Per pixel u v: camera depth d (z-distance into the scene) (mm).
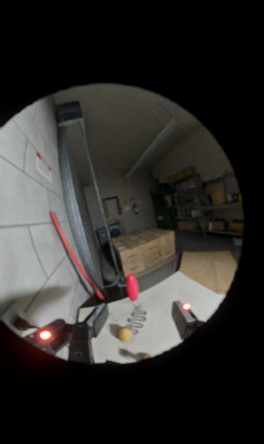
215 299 105
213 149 761
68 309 267
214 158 874
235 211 735
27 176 242
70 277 434
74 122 684
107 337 166
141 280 1263
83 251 791
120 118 1078
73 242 717
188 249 1492
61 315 206
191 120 650
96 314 58
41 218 323
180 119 777
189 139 1275
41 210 333
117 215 3744
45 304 172
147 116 965
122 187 3715
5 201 141
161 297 280
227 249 698
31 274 181
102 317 60
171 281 342
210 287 424
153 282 1116
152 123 1150
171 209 2996
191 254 1156
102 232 3205
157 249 1386
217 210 1316
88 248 795
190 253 1197
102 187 3616
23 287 133
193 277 716
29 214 245
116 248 1517
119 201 3727
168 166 2695
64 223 614
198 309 127
